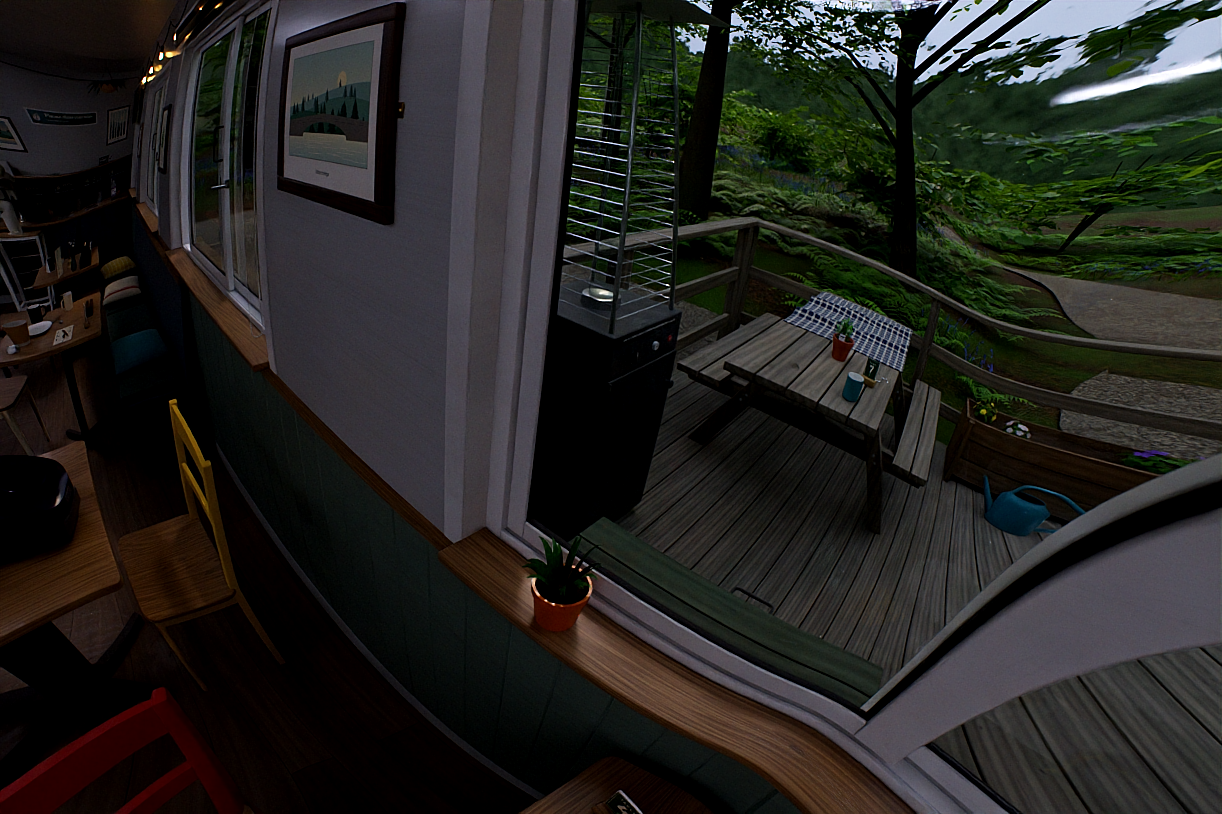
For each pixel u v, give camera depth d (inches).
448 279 29.70
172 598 45.84
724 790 23.02
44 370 113.90
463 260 28.03
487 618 36.24
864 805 17.22
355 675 60.79
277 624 66.04
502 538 35.90
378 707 56.44
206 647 57.16
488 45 23.14
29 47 127.40
